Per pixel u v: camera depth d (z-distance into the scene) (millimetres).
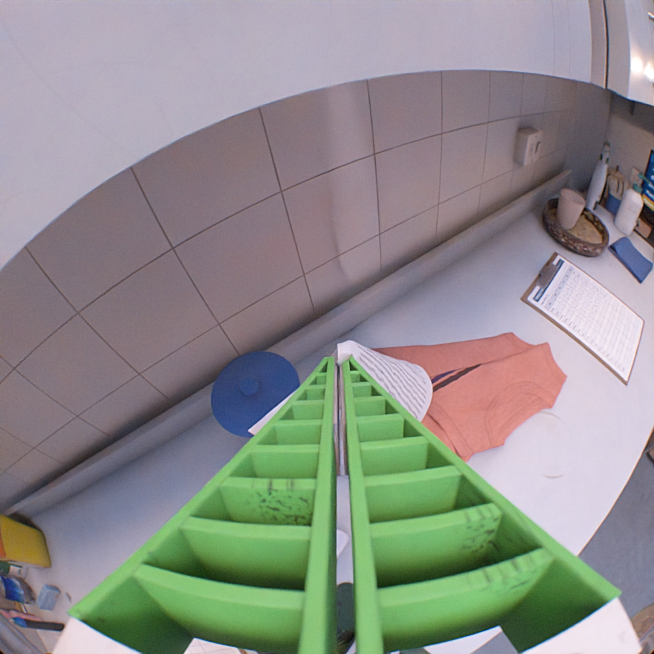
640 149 790
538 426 428
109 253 296
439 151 477
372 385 91
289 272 477
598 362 463
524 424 436
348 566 354
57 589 272
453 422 452
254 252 418
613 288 557
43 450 372
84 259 279
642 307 505
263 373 369
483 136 508
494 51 57
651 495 744
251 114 291
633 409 382
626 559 597
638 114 670
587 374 456
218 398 357
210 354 490
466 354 533
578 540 285
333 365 114
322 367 113
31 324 268
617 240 635
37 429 345
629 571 533
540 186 740
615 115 815
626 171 955
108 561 354
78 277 285
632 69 68
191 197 318
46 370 314
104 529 397
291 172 369
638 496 787
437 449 54
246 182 345
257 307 486
